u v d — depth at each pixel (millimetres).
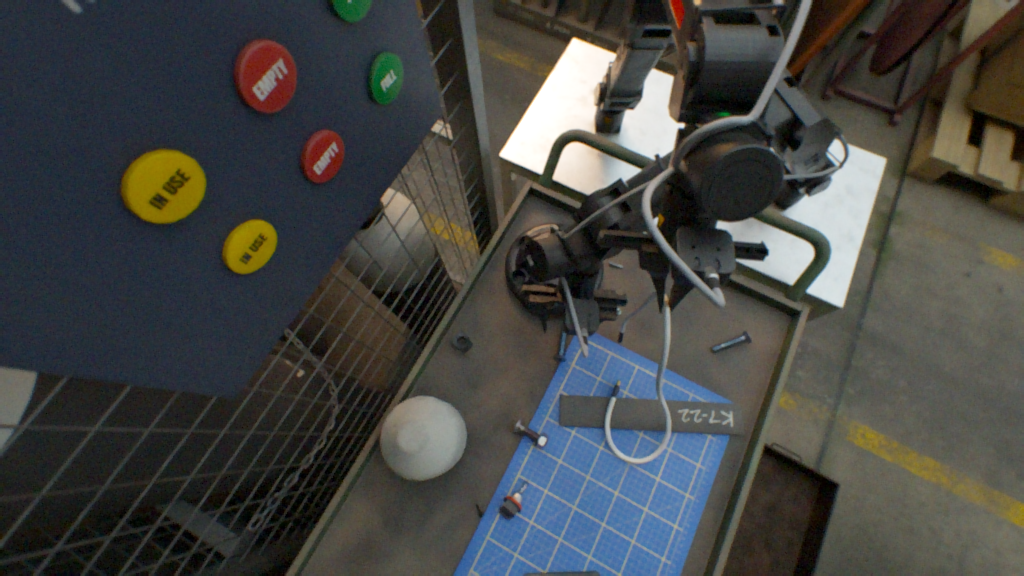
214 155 299
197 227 312
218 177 309
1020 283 1704
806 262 811
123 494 454
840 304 785
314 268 458
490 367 758
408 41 428
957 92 1840
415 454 573
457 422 626
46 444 349
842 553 1404
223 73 279
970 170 1737
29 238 228
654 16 533
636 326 782
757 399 741
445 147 1905
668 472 701
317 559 664
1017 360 1607
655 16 533
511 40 2104
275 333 448
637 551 665
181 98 263
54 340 261
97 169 241
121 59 228
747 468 683
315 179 390
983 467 1488
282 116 335
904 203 1818
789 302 768
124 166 252
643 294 802
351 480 674
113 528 694
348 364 1598
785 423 1533
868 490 1464
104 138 237
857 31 1519
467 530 677
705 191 336
